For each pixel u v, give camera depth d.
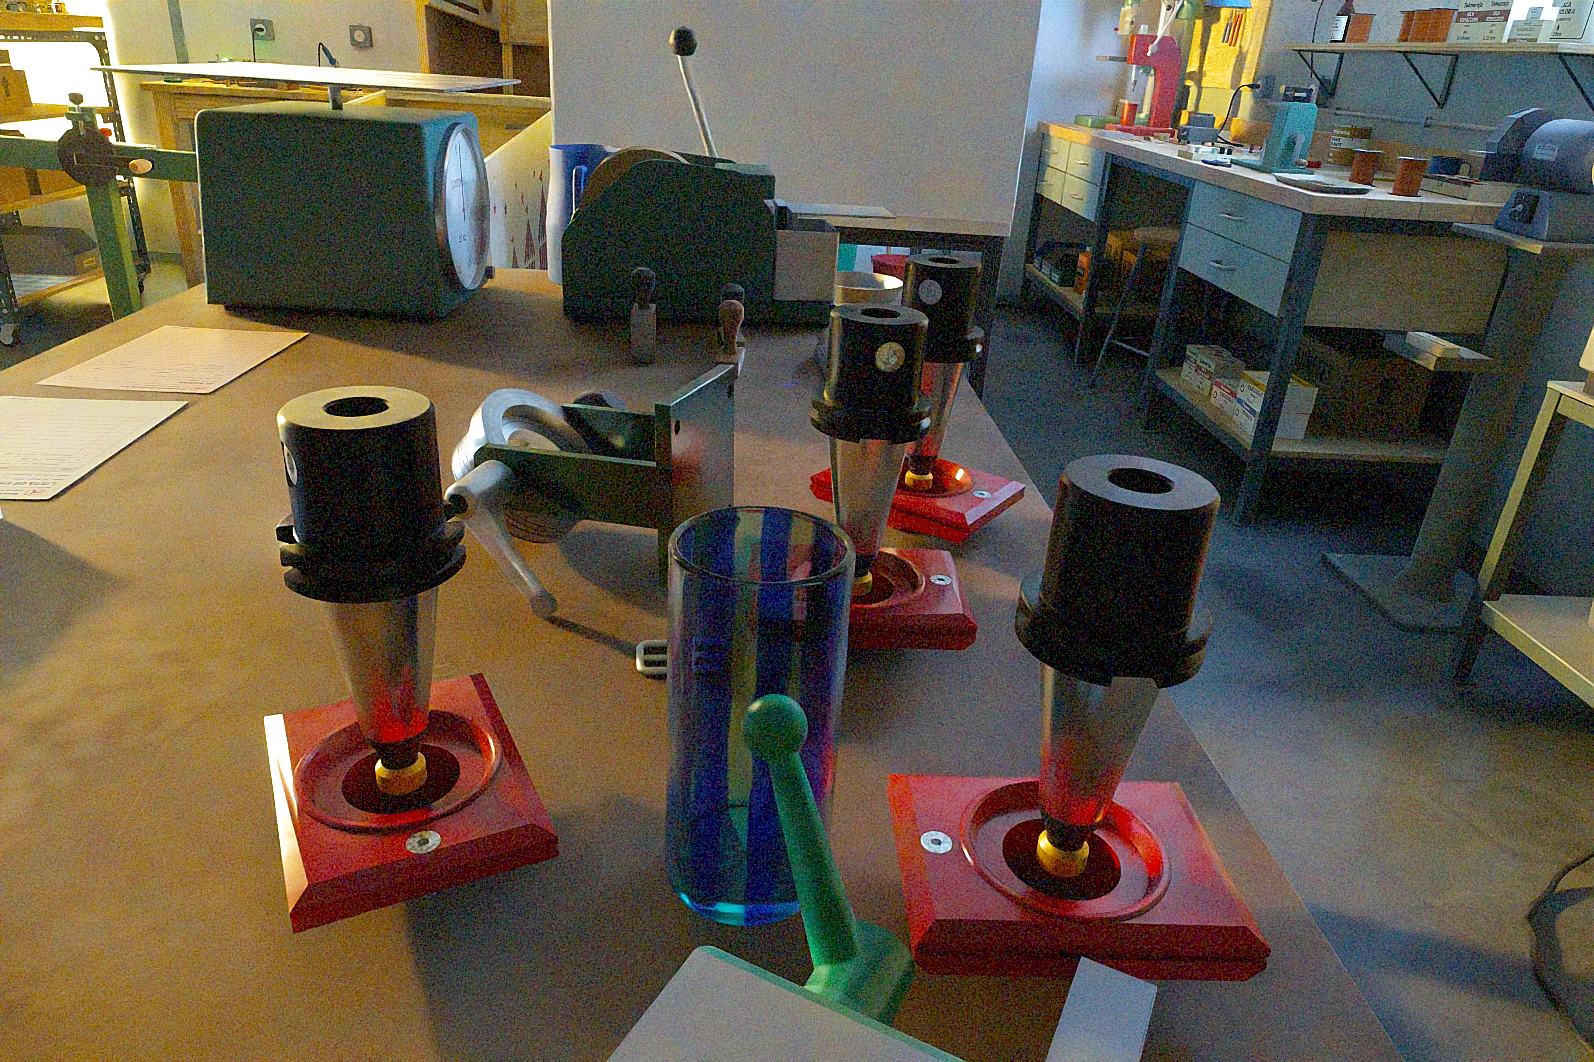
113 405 0.876
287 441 0.345
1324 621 2.484
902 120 2.373
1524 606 2.167
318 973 0.370
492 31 4.845
